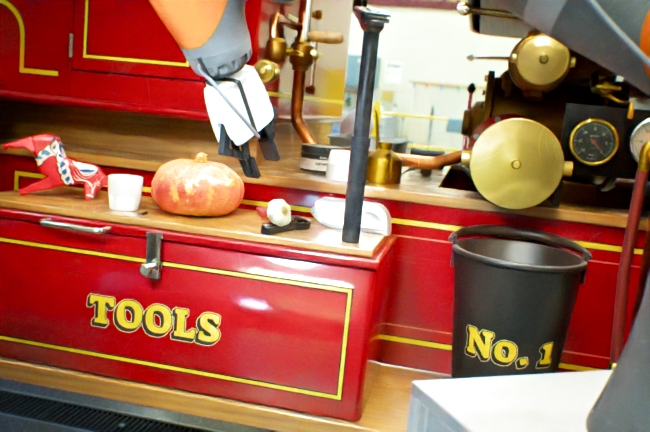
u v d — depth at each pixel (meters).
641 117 1.365
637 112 1.366
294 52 1.575
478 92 13.614
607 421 0.706
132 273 1.279
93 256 1.291
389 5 13.739
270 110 1.169
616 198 2.459
